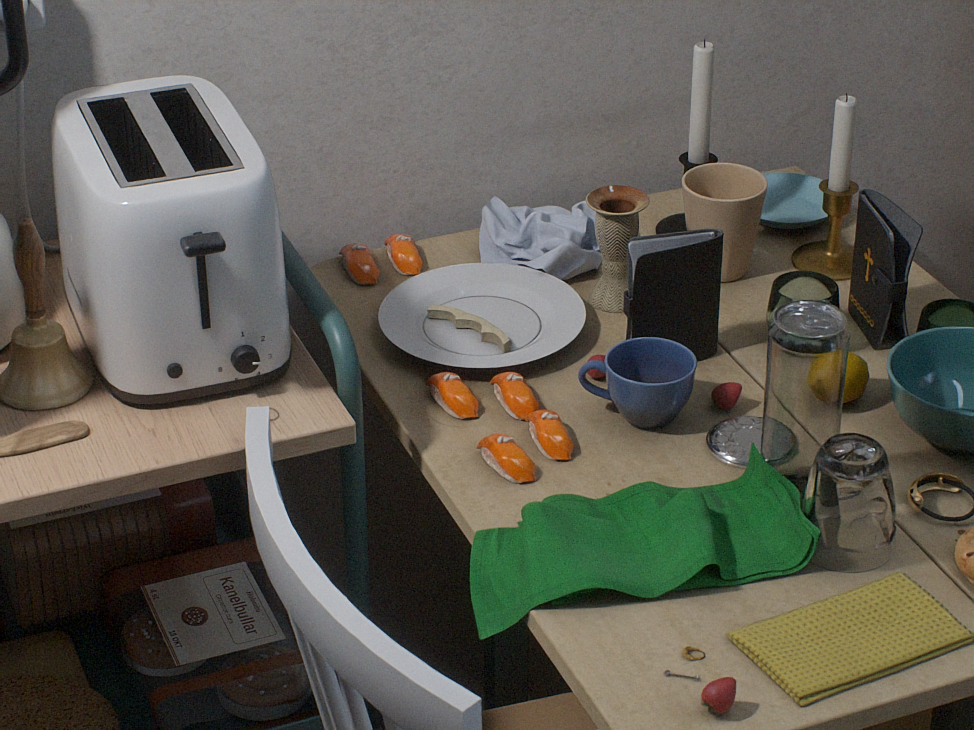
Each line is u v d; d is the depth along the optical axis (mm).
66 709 1999
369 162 2192
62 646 2094
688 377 1879
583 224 2156
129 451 1751
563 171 2291
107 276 1749
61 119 1848
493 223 2173
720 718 1584
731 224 2094
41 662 2074
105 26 2010
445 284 2110
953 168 2502
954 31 2403
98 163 1774
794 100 2364
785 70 2339
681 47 2272
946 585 1718
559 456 1869
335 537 2413
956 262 2576
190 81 1916
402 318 2054
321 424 1785
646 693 1609
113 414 1798
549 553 1717
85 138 1815
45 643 2098
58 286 1986
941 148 2480
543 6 2182
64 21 1992
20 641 2101
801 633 1660
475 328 2049
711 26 2274
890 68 2394
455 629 2552
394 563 2465
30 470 1728
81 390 1819
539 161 2273
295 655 1984
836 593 1711
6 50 1984
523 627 2058
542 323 2062
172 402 1814
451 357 1990
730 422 1910
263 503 1614
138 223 1719
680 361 1928
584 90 2251
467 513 1808
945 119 2461
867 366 1955
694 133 2165
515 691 2096
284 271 1814
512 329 2053
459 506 1818
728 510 1802
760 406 1946
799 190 2296
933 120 2455
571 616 1688
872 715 1600
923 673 1626
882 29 2363
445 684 1435
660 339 1932
